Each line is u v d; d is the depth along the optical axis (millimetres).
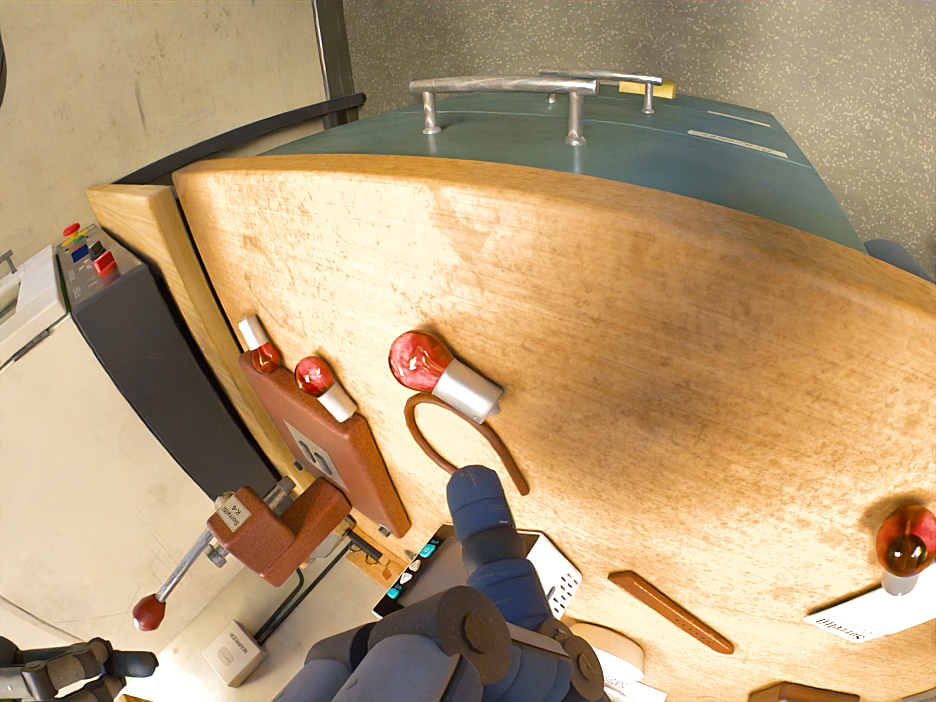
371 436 259
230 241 226
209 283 332
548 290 115
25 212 437
